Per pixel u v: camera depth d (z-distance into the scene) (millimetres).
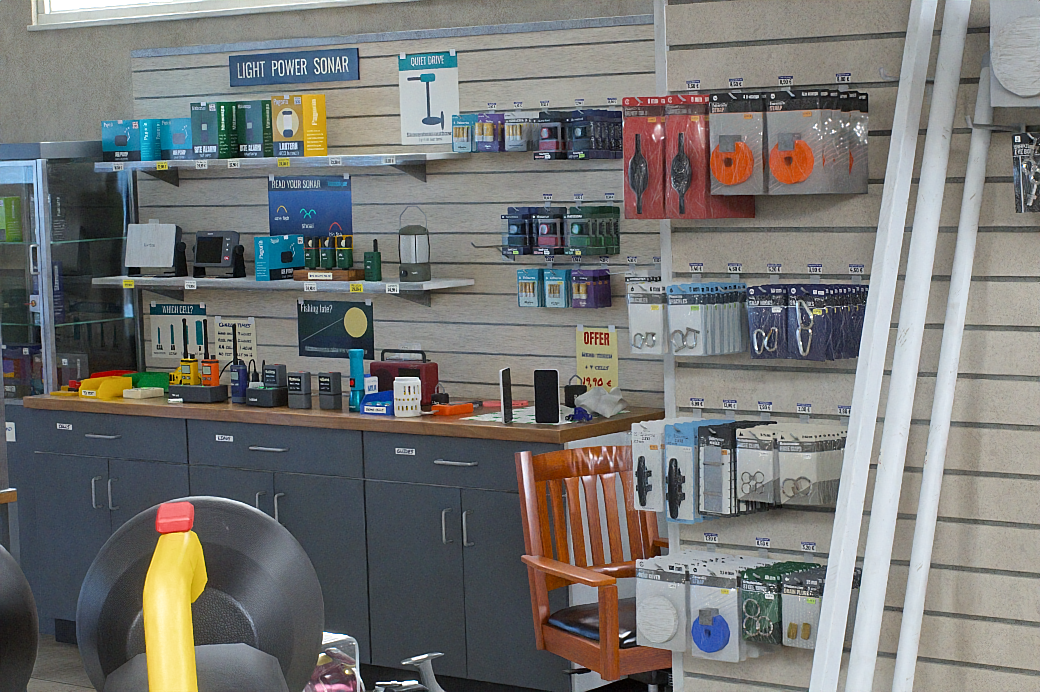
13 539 7067
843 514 4723
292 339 8727
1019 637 5007
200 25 8920
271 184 8723
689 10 5377
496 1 8053
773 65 5254
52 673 8367
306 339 8683
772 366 5338
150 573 889
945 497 5086
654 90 7654
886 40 5078
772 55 5254
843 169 5029
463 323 8235
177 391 8414
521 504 6794
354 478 7845
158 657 871
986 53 4895
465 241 8187
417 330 8355
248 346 8865
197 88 8915
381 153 8386
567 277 7801
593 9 7810
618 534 6945
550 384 7402
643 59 7669
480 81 8097
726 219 5364
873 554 4719
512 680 7481
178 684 869
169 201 9059
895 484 4741
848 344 5071
